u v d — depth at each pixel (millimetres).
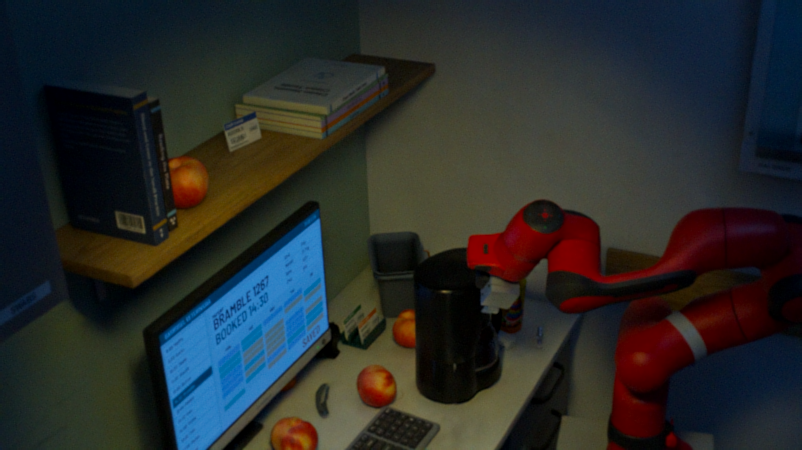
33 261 1184
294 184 2326
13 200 1139
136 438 1968
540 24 2256
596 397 2634
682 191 2280
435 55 2407
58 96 1547
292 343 2092
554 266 1802
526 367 2306
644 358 1906
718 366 2434
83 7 1632
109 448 1899
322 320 2193
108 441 1892
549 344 2385
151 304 1932
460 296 2056
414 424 2106
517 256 1823
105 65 1701
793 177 2088
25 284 1179
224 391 1892
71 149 1586
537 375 2278
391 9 2405
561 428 2319
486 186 2503
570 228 1789
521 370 2296
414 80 2285
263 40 2106
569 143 2352
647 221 2351
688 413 2530
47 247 1200
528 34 2279
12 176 1131
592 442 2272
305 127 1981
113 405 1886
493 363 2216
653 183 2303
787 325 1877
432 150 2526
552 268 1805
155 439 2024
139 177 1549
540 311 2514
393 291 2460
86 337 1784
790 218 1841
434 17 2364
